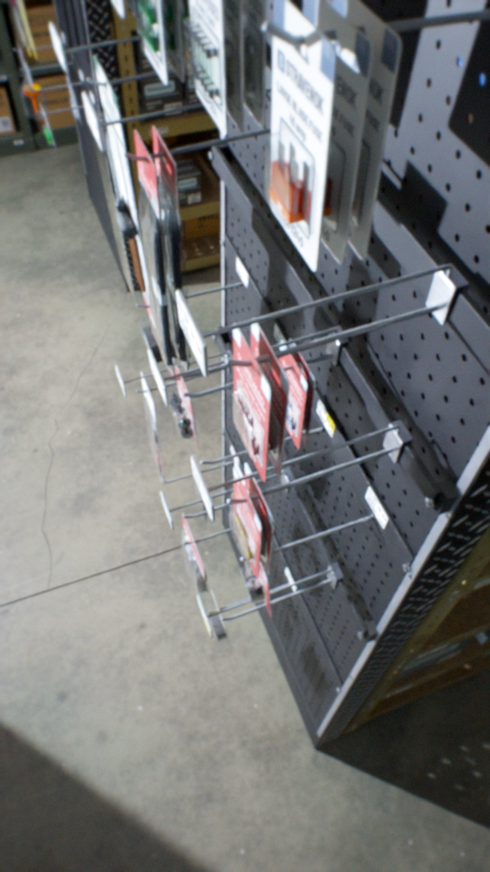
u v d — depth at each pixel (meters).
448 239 0.476
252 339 0.474
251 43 0.403
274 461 0.517
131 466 1.915
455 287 0.444
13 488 1.861
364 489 0.751
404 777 1.442
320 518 0.964
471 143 0.423
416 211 0.504
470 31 0.394
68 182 2.761
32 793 1.405
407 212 0.517
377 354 0.643
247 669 1.575
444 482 0.564
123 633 1.620
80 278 2.399
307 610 1.169
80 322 2.263
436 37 0.425
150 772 1.436
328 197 0.352
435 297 0.470
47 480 1.880
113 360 2.162
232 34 0.398
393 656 0.968
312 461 0.918
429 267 0.472
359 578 0.868
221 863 1.337
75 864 1.329
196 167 2.124
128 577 1.709
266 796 1.413
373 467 0.722
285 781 1.432
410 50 0.454
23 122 2.774
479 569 0.765
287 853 1.351
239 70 0.405
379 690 1.183
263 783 1.429
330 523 0.919
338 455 0.800
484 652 1.315
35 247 2.500
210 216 2.376
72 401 2.055
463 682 1.568
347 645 1.006
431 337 0.535
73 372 2.126
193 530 1.796
